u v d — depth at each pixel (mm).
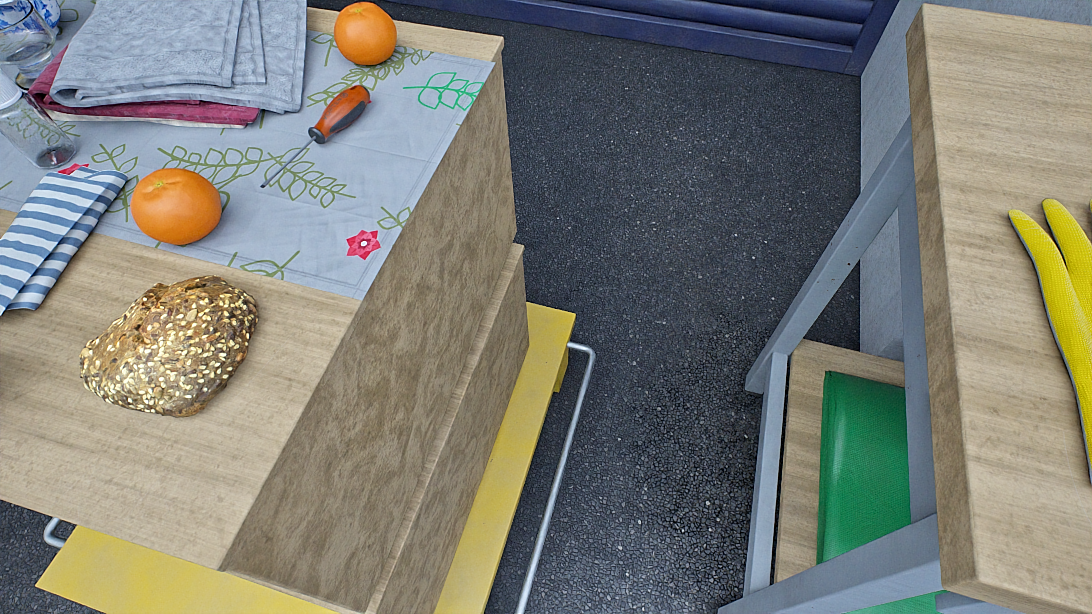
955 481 375
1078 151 519
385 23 584
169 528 361
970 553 344
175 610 980
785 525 959
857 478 967
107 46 555
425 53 626
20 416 403
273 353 428
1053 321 411
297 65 594
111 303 454
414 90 592
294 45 604
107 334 404
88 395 411
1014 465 366
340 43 584
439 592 948
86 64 534
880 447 977
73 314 449
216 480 377
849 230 849
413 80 601
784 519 964
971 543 345
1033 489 358
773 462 1035
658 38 2037
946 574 361
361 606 609
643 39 2056
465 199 646
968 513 354
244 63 569
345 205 507
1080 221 475
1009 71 582
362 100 556
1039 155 517
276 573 424
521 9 2097
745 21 1928
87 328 442
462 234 662
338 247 481
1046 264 433
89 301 455
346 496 513
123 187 522
